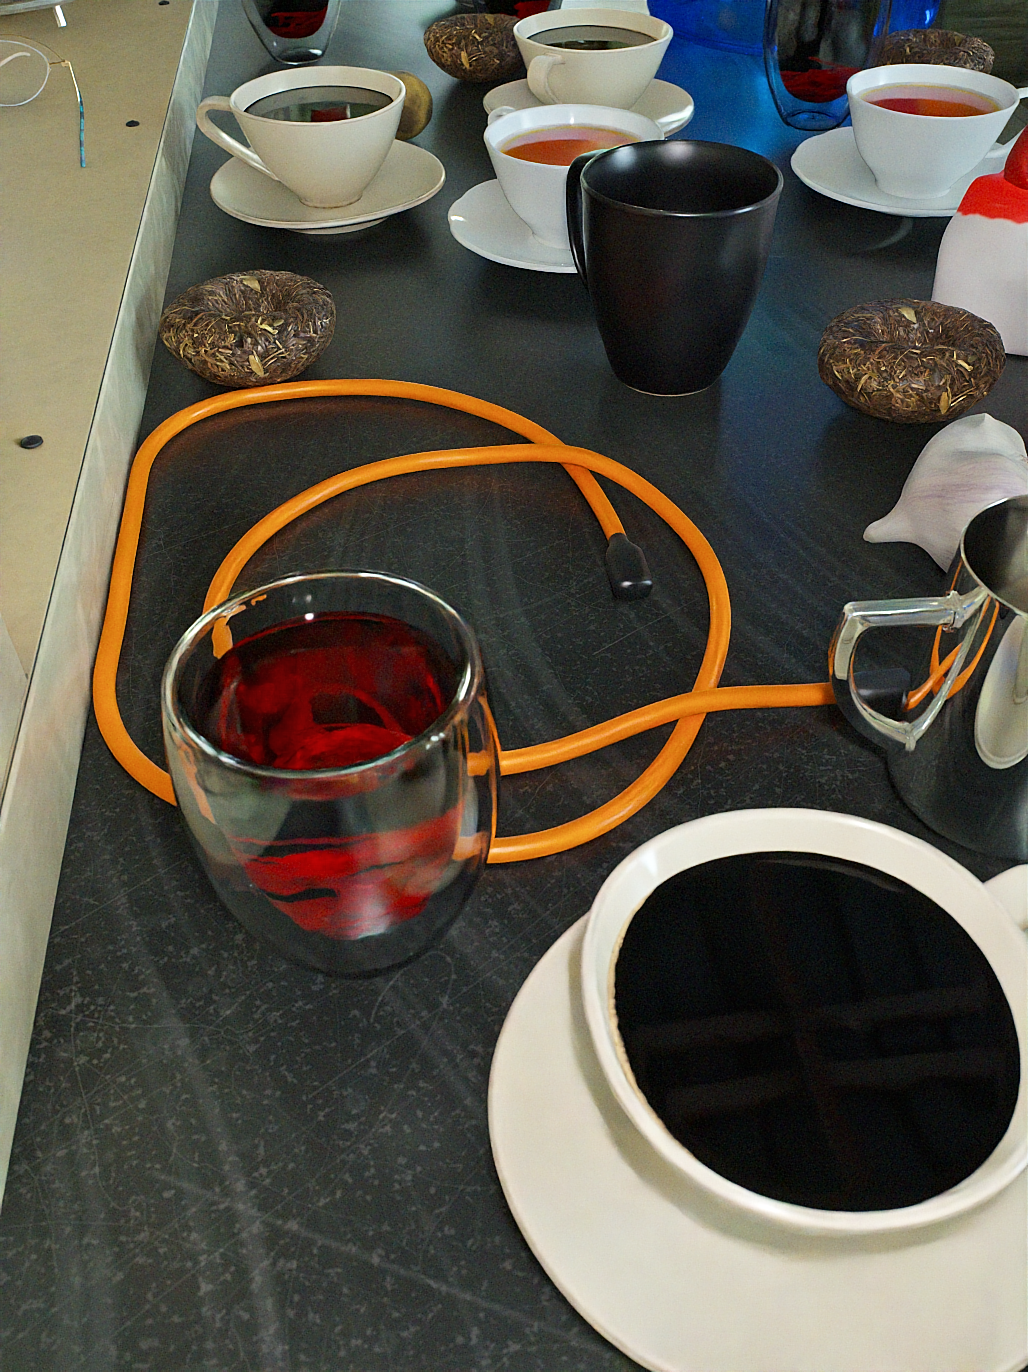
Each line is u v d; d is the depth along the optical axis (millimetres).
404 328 629
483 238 680
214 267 687
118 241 594
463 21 914
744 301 538
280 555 488
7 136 706
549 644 446
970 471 436
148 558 487
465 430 555
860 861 297
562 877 368
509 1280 282
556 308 643
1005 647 316
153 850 377
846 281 663
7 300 548
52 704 381
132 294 573
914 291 653
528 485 522
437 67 950
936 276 603
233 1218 293
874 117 691
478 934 353
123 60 811
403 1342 272
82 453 453
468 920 356
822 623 453
